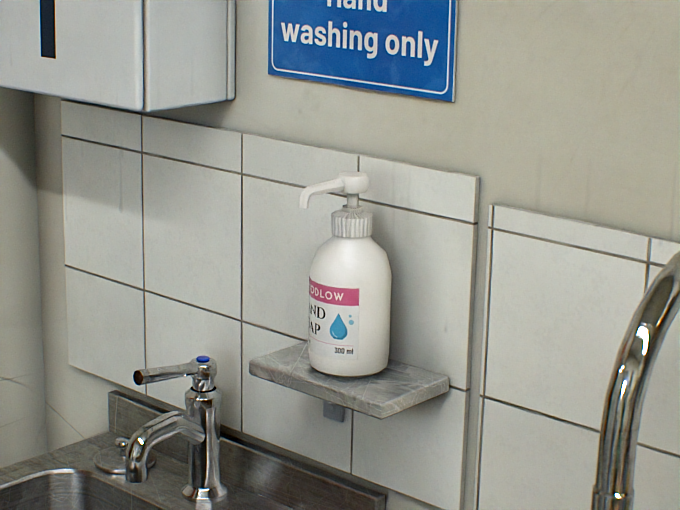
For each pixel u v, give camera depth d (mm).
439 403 1245
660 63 1045
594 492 824
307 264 1324
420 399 1199
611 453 811
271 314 1370
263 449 1416
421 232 1223
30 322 1640
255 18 1323
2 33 1389
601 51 1078
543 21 1108
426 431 1261
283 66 1305
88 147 1518
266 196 1345
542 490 1184
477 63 1160
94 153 1513
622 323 1100
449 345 1225
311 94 1292
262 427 1409
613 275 1098
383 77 1226
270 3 1301
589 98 1093
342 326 1198
